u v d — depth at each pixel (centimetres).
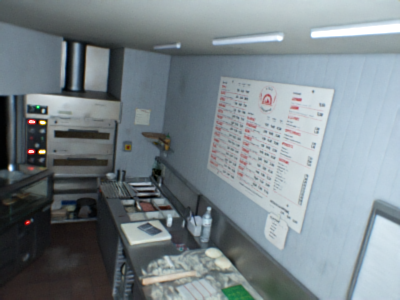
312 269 179.8
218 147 279.2
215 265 242.7
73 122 376.1
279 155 205.9
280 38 130.0
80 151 388.9
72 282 329.9
